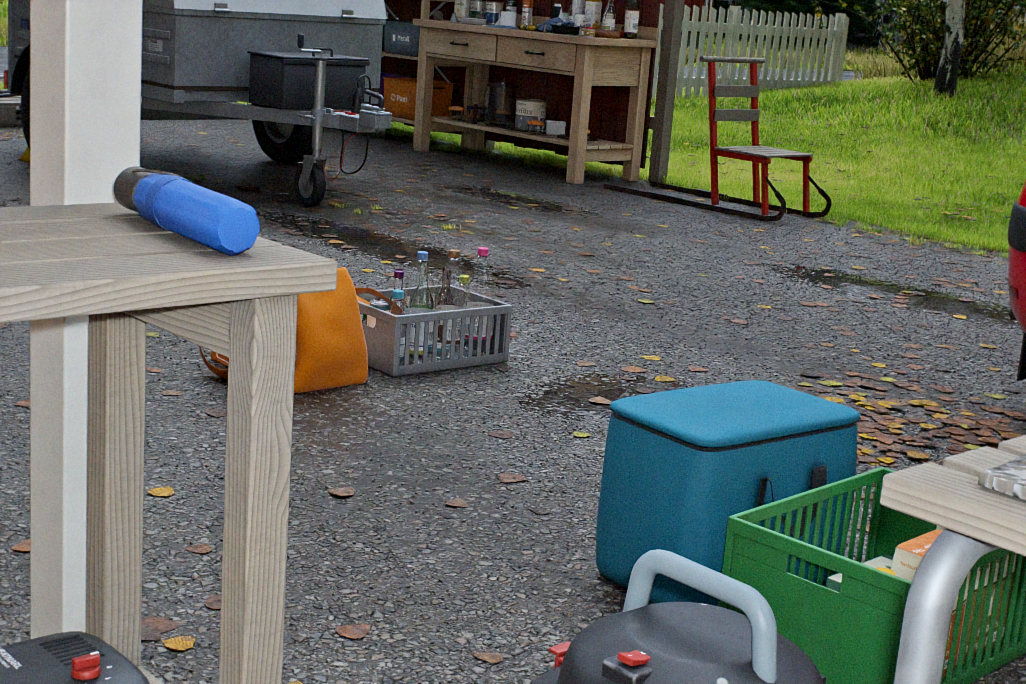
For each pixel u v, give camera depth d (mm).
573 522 3042
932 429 3924
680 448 2561
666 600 2617
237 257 1333
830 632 2319
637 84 8459
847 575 2282
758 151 7539
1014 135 10936
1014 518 917
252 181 7457
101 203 1564
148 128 9404
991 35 13846
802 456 2669
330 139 9555
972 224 7741
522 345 4498
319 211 6693
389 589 2642
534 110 8805
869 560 2705
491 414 3757
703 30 14176
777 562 2376
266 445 1364
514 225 6714
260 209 6626
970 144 10723
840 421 2714
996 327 5287
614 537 2705
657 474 2600
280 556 1403
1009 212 8223
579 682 1422
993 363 4720
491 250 6047
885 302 5587
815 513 2668
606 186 8173
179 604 2516
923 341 4971
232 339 1359
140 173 1477
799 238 6942
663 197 7882
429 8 9276
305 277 1331
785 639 1500
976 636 2501
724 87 7614
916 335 5055
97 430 1579
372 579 2680
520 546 2891
